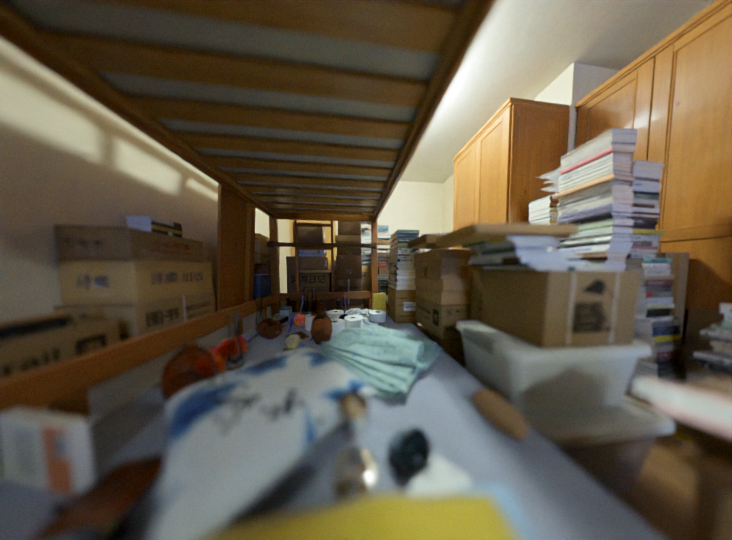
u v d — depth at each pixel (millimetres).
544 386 528
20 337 435
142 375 654
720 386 338
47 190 597
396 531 205
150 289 687
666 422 513
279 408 365
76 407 455
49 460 320
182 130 694
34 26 398
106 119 744
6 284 524
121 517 289
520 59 1377
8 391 364
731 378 673
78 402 459
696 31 928
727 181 858
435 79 474
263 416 345
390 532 204
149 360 621
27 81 562
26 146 559
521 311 596
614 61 1393
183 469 267
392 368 668
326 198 1340
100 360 498
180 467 271
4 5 354
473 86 1580
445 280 854
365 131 682
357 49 441
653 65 1059
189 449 294
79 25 396
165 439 422
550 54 1346
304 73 479
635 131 835
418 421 469
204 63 455
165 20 388
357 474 338
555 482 334
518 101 1366
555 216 1215
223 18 374
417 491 320
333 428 393
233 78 491
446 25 386
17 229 542
